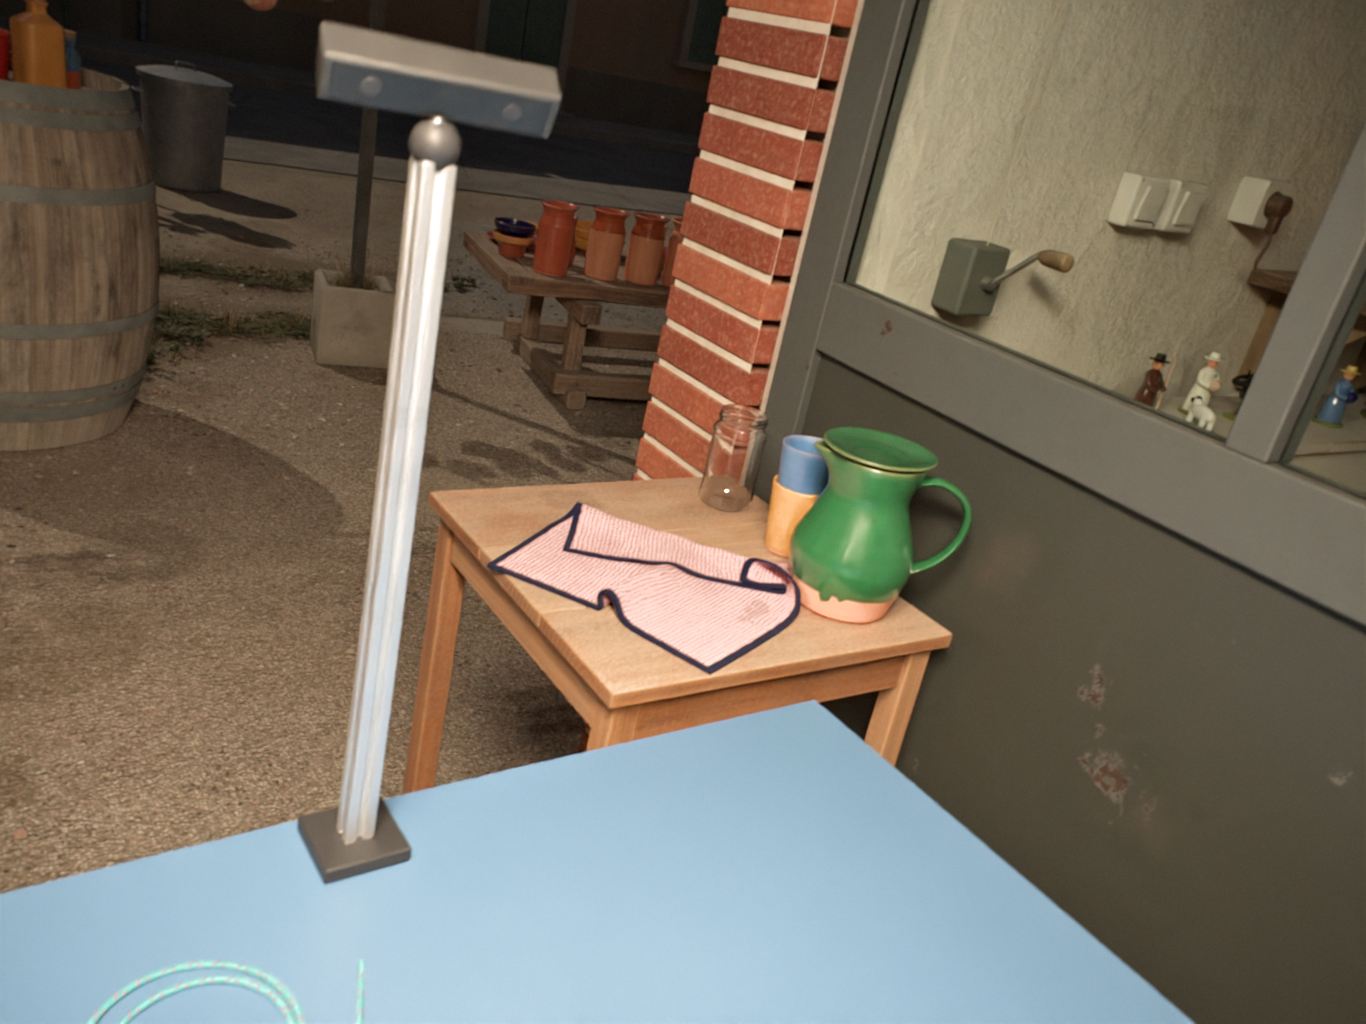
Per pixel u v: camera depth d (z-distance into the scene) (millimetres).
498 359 4537
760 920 810
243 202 6295
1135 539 1115
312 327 4185
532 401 4148
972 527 1284
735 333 1643
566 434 3894
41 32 2717
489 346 4691
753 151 1589
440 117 616
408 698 2286
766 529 1399
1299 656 993
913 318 1327
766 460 1568
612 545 1309
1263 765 1024
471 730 2228
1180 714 1086
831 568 1216
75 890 725
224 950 702
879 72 1358
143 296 3039
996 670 1265
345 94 593
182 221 5608
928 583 1344
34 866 1731
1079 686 1176
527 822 857
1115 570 1135
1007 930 854
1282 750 1010
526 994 712
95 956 683
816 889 852
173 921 715
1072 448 1153
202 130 6146
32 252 2738
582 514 1354
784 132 1540
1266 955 1034
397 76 590
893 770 1017
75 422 3015
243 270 4918
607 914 786
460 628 2574
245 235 5612
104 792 1893
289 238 5743
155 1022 651
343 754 2089
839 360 1436
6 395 2856
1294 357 971
